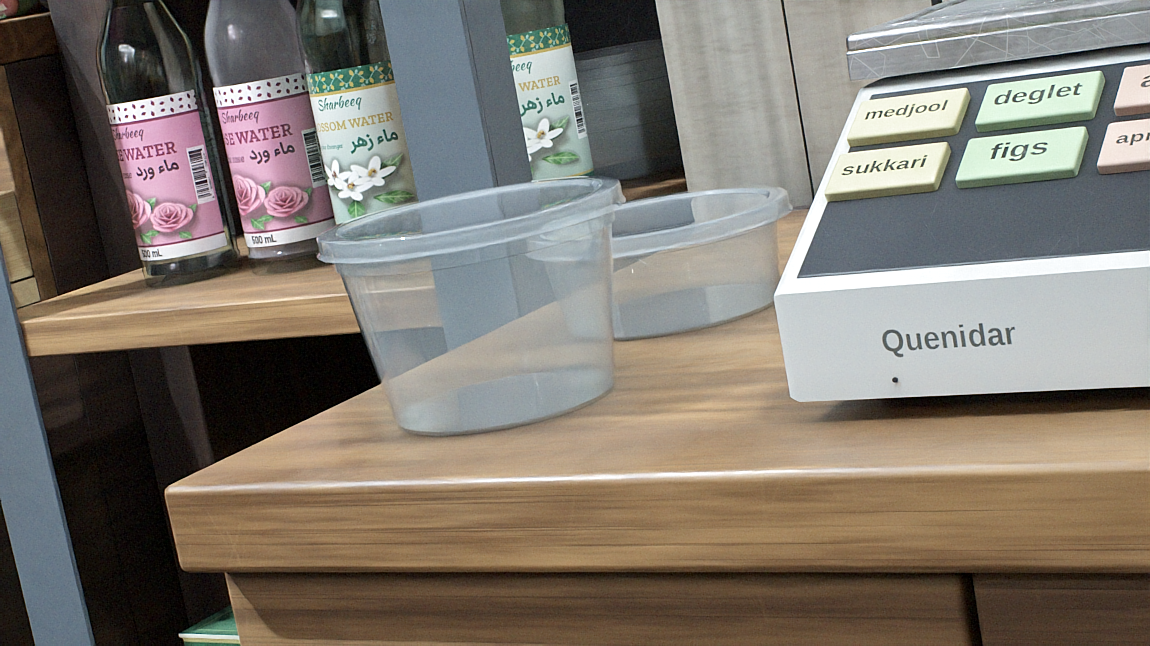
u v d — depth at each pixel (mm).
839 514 638
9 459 1328
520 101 1270
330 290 1189
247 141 1277
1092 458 597
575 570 693
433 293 1139
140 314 1248
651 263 1078
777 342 829
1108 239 639
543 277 1134
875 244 684
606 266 1202
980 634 658
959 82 736
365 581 764
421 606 754
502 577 733
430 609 752
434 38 1092
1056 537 605
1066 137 679
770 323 869
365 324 1167
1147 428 617
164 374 1531
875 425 676
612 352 869
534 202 1130
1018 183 677
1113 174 661
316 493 739
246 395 1566
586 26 1665
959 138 709
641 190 1380
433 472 721
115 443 1531
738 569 661
